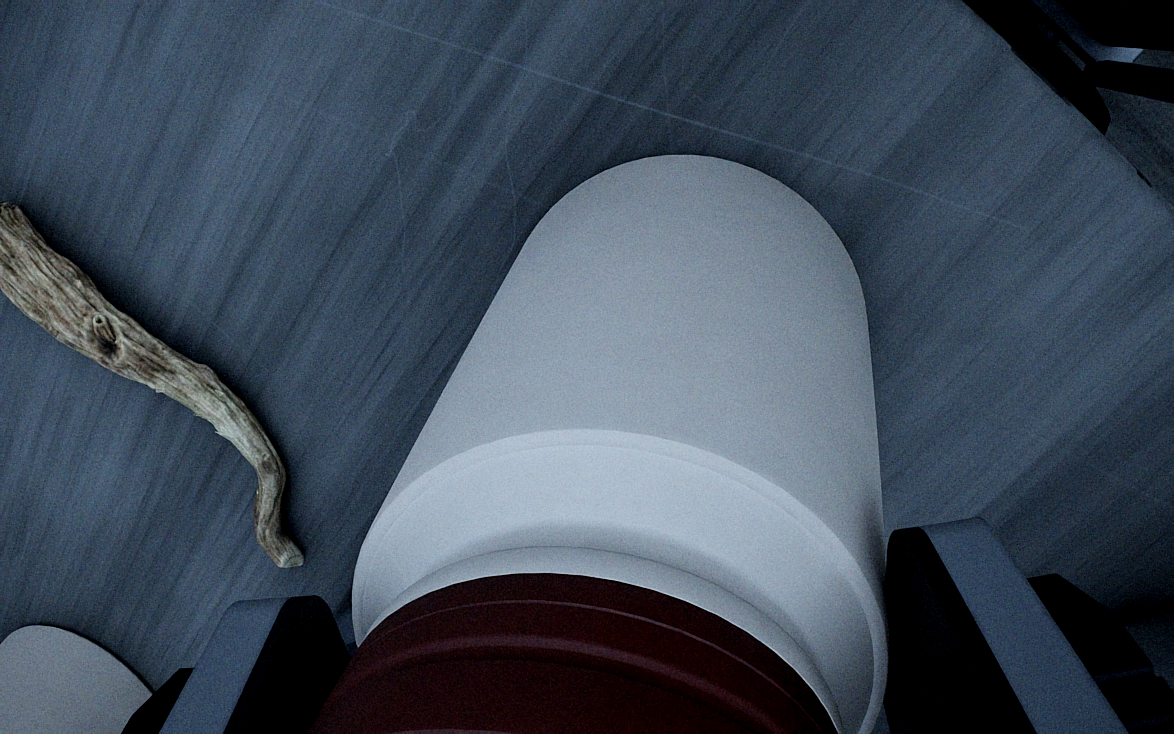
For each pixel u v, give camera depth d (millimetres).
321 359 156
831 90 122
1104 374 131
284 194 144
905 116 121
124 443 174
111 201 151
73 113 145
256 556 180
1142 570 144
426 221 142
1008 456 140
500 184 137
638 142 130
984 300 130
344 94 135
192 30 135
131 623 198
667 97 127
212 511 177
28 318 166
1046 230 124
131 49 138
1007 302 130
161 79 139
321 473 167
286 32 132
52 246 157
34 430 178
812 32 119
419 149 137
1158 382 130
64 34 139
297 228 146
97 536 188
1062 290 127
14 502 189
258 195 145
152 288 157
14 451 182
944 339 134
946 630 52
